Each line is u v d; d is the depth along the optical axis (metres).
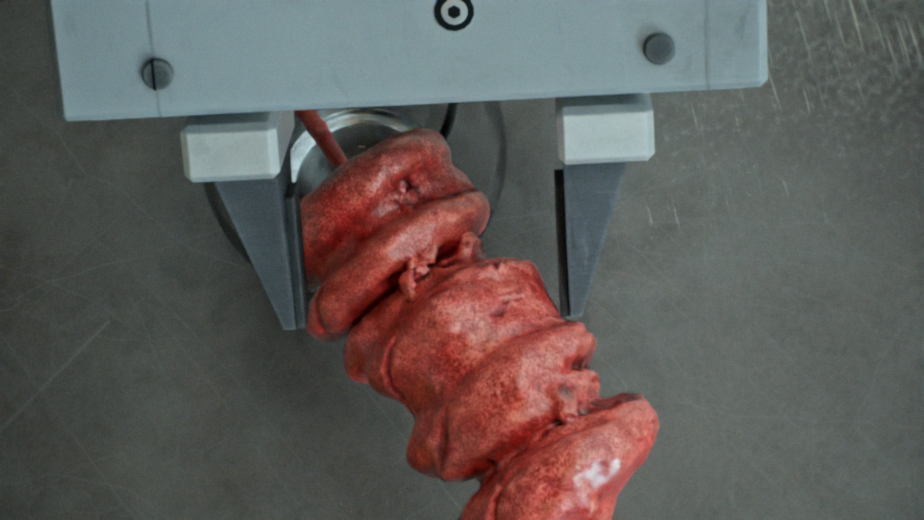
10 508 0.689
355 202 0.492
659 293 0.698
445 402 0.472
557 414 0.458
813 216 0.703
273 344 0.699
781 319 0.695
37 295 0.705
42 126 0.718
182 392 0.696
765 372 0.692
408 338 0.476
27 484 0.691
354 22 0.444
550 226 0.705
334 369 0.696
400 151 0.493
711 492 0.683
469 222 0.494
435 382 0.475
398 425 0.691
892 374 0.690
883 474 0.683
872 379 0.690
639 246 0.702
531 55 0.445
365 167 0.492
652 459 0.686
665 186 0.706
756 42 0.443
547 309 0.478
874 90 0.712
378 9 0.443
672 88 0.447
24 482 0.691
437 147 0.499
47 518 0.688
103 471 0.691
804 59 0.715
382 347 0.485
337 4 0.442
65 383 0.698
